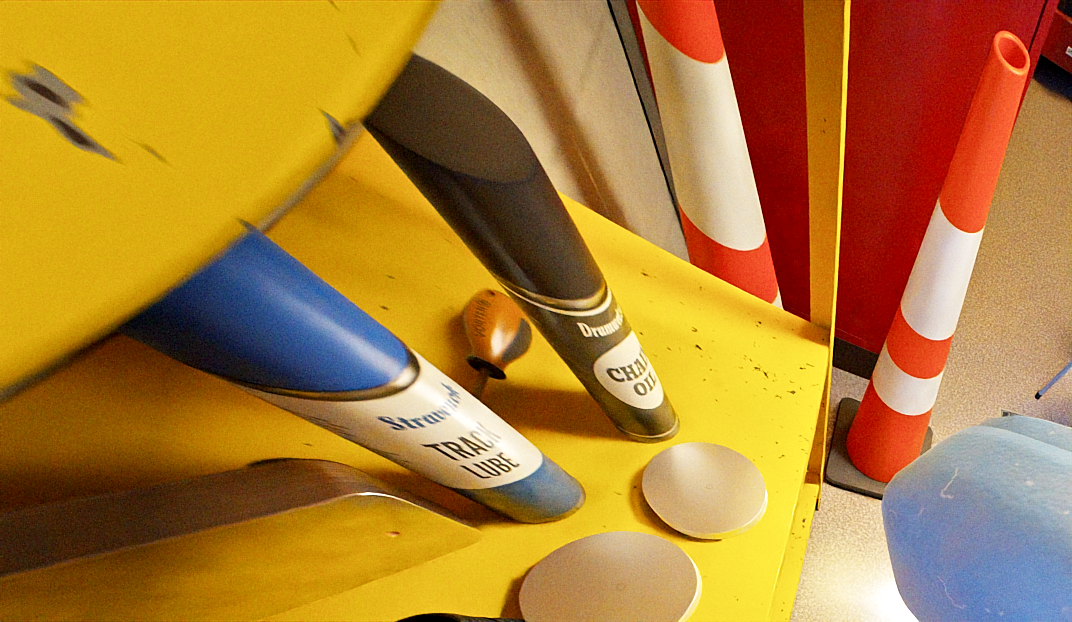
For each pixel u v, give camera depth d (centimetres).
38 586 25.8
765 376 50.2
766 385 49.8
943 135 78.7
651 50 53.6
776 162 84.8
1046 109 203.8
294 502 27.7
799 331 54.5
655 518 39.9
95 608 27.3
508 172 25.2
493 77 57.4
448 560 34.7
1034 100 202.7
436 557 34.4
